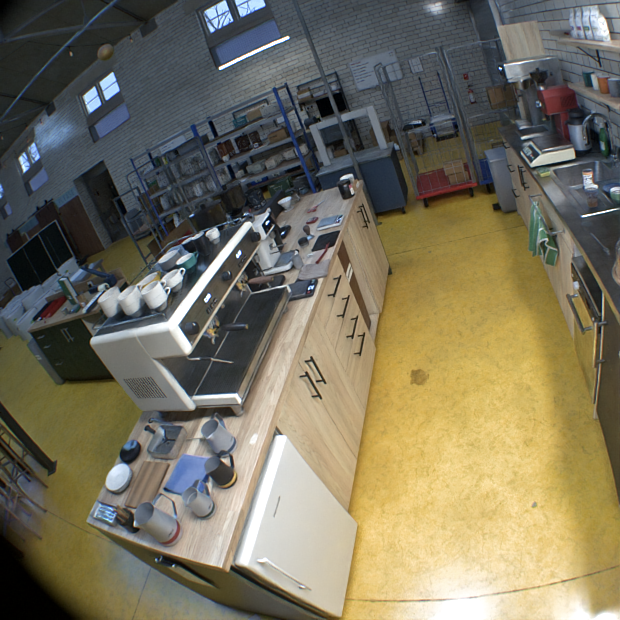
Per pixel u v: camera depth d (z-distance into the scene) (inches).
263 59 286.10
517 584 50.02
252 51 256.99
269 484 48.54
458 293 127.56
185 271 58.43
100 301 53.64
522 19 132.77
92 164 350.52
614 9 58.52
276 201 131.39
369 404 100.73
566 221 72.06
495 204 167.21
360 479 81.85
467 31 256.91
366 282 119.64
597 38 64.61
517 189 139.34
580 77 97.46
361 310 114.41
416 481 77.13
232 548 37.96
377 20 261.60
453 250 150.45
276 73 291.65
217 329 57.67
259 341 63.41
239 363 59.97
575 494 60.60
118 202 580.58
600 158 90.84
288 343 69.15
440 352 108.27
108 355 52.77
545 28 110.26
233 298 73.11
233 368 59.41
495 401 87.91
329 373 79.31
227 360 55.94
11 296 401.10
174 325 47.63
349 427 82.45
